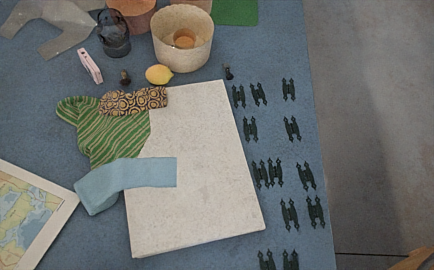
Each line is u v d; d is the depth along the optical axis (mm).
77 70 1196
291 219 1016
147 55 1240
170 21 1249
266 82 1221
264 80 1224
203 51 1167
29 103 1133
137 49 1248
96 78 1149
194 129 1087
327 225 1021
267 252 978
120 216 998
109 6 1263
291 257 978
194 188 1007
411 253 1064
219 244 981
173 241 942
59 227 967
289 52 1282
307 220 1024
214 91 1151
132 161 1025
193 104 1125
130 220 959
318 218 1028
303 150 1118
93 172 1032
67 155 1066
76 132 1099
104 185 1020
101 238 970
